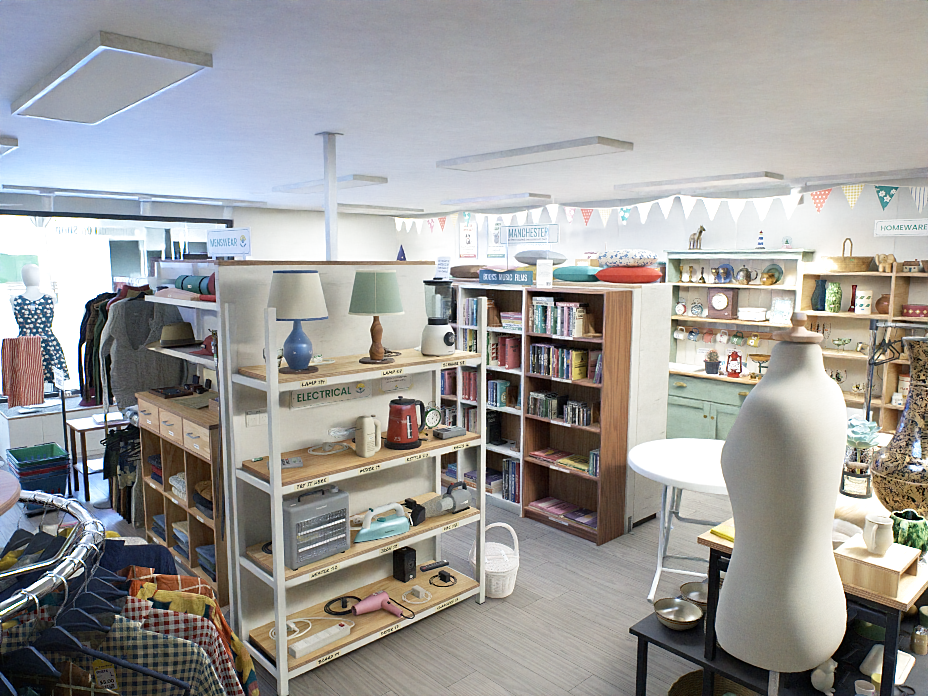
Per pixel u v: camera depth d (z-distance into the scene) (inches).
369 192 239.01
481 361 134.51
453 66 82.71
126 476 175.50
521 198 244.66
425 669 118.79
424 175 190.06
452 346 130.91
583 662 121.04
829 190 183.29
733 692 95.48
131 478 175.98
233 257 305.96
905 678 76.12
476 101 100.95
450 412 211.09
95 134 129.10
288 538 110.00
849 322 204.96
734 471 58.42
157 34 71.33
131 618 45.86
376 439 123.27
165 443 156.79
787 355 57.93
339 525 116.22
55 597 46.47
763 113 108.39
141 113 110.23
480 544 139.50
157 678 40.98
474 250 321.75
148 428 161.95
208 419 138.61
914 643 81.65
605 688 113.72
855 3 61.98
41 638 40.89
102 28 69.53
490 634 129.97
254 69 84.36
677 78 87.76
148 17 66.30
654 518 188.73
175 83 85.41
